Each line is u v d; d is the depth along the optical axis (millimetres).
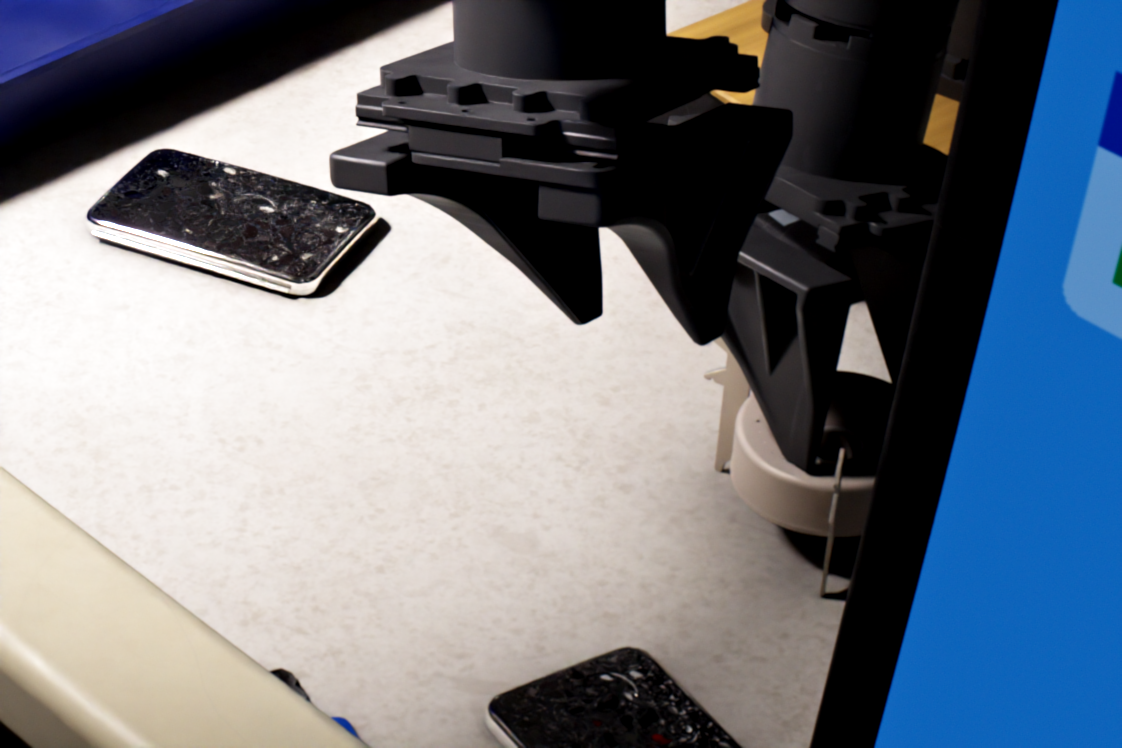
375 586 1029
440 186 856
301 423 1105
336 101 1284
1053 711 698
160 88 1296
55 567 757
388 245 1196
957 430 695
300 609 1021
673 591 1021
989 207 669
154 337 1151
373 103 841
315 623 1015
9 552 761
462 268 1181
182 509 1067
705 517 1052
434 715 975
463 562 1038
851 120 988
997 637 705
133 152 1256
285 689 721
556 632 1006
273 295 1171
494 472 1078
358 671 994
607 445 1088
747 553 1036
